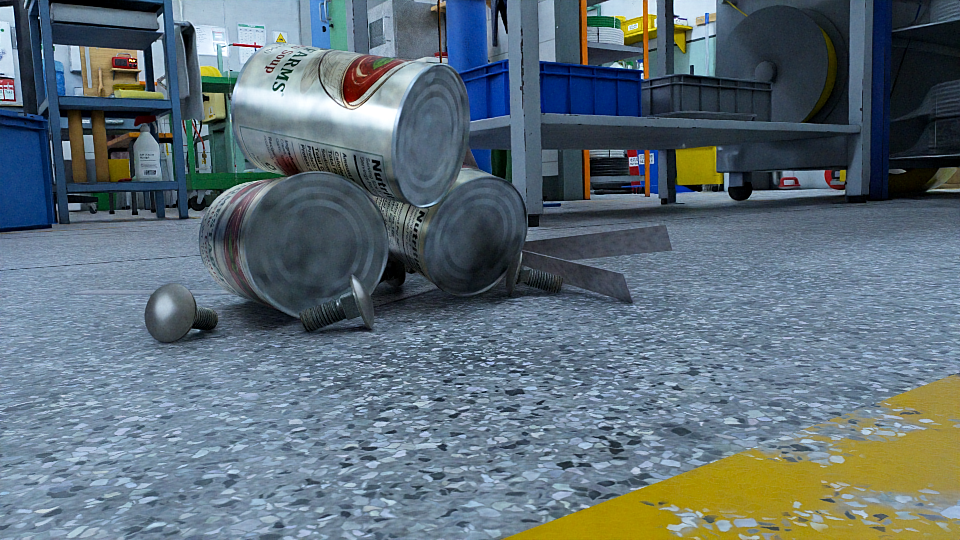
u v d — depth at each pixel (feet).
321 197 1.324
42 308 1.620
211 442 0.686
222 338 1.198
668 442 0.644
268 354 1.063
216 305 1.573
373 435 0.690
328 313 1.209
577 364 0.939
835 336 1.052
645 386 0.825
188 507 0.543
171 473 0.612
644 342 1.056
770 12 7.539
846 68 7.286
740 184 8.545
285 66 1.374
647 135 5.646
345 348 1.086
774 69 7.516
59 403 0.840
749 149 8.279
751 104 6.462
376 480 0.582
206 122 23.318
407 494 0.553
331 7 15.407
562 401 0.779
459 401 0.792
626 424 0.697
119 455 0.660
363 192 1.362
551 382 0.856
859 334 1.059
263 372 0.955
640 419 0.710
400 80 1.276
